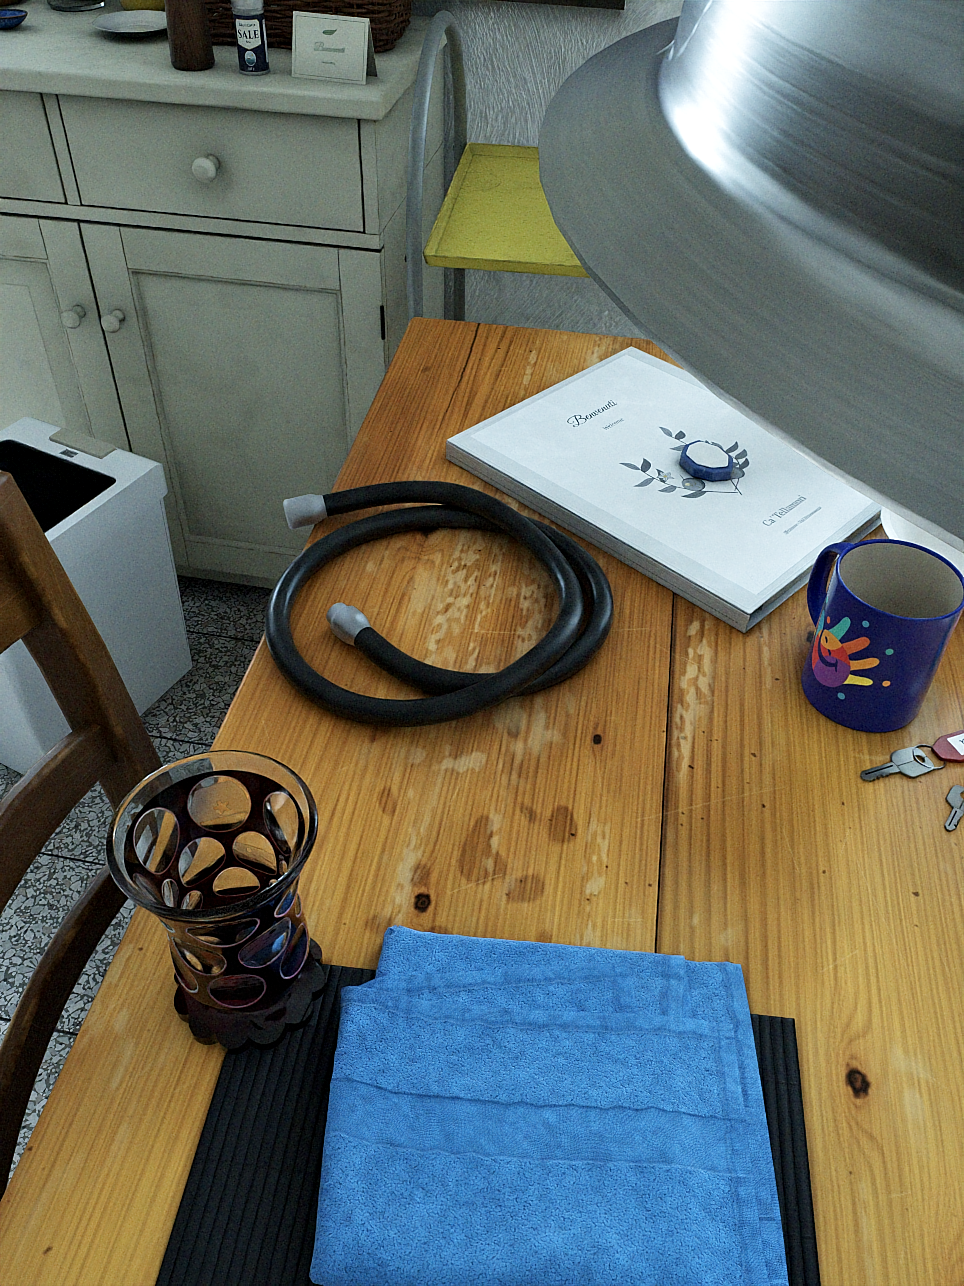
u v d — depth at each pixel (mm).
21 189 1489
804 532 839
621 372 1019
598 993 554
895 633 651
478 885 616
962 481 75
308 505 848
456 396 1017
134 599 1641
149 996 560
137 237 1505
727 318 92
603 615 764
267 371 1613
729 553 817
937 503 75
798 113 94
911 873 629
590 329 1903
